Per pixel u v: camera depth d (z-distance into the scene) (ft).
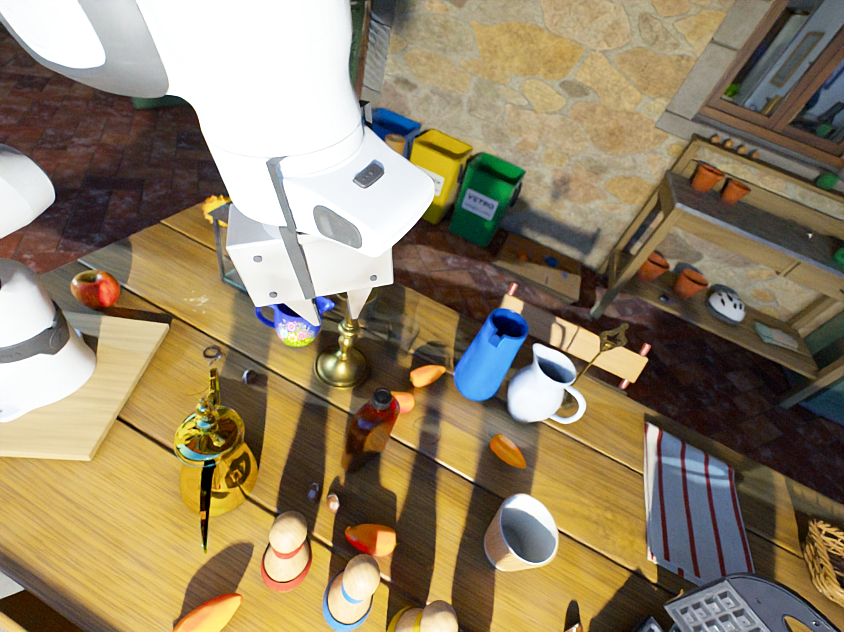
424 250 8.454
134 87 0.601
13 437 1.957
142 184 7.533
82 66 0.583
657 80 7.176
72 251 5.962
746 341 7.550
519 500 2.156
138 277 2.931
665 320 9.001
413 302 3.539
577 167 8.528
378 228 0.670
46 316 1.930
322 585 1.904
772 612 1.737
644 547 2.470
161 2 0.490
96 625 1.613
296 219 0.718
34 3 0.530
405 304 3.493
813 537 2.625
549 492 2.566
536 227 9.684
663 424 3.276
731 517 2.775
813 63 6.745
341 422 2.532
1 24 10.591
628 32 6.957
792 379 8.448
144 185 7.541
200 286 3.025
